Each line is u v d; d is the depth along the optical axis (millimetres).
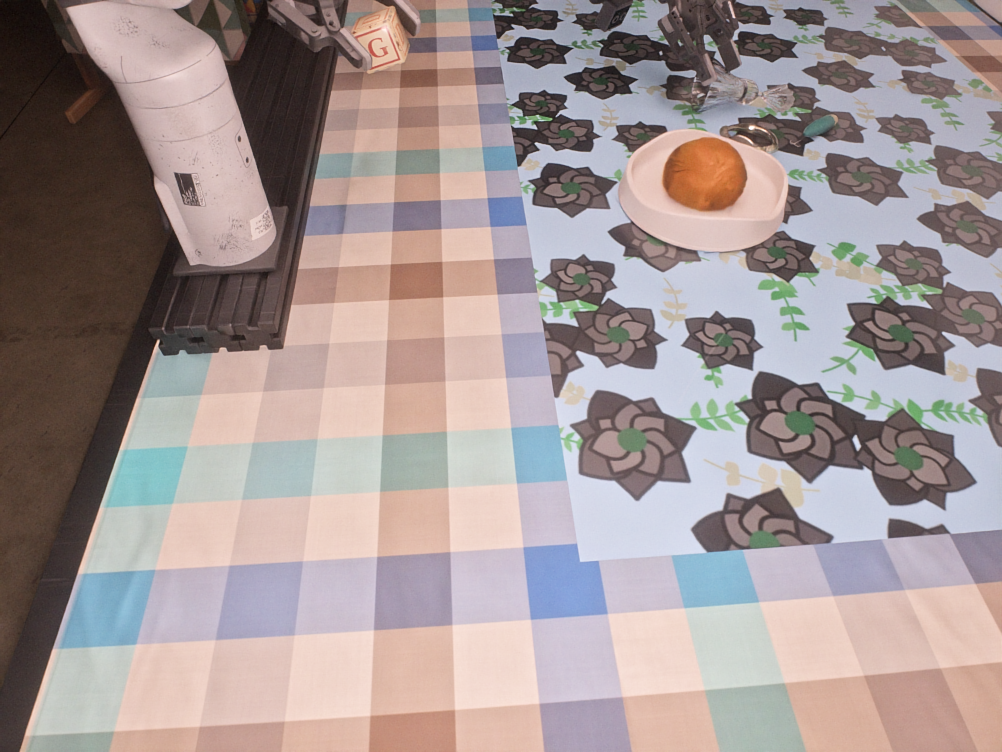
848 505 544
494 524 536
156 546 524
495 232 775
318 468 570
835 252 750
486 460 575
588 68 1034
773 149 861
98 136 2243
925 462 570
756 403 612
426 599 497
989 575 505
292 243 713
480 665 466
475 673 463
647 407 610
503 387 627
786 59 1055
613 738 436
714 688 455
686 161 752
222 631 481
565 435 591
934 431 591
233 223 637
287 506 547
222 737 436
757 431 592
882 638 476
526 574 509
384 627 484
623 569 511
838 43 1094
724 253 748
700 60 869
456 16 1163
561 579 507
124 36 516
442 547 524
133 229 1914
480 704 450
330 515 542
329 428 597
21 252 1852
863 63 1048
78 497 556
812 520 536
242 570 512
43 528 1306
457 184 836
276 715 445
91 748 431
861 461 572
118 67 516
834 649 471
